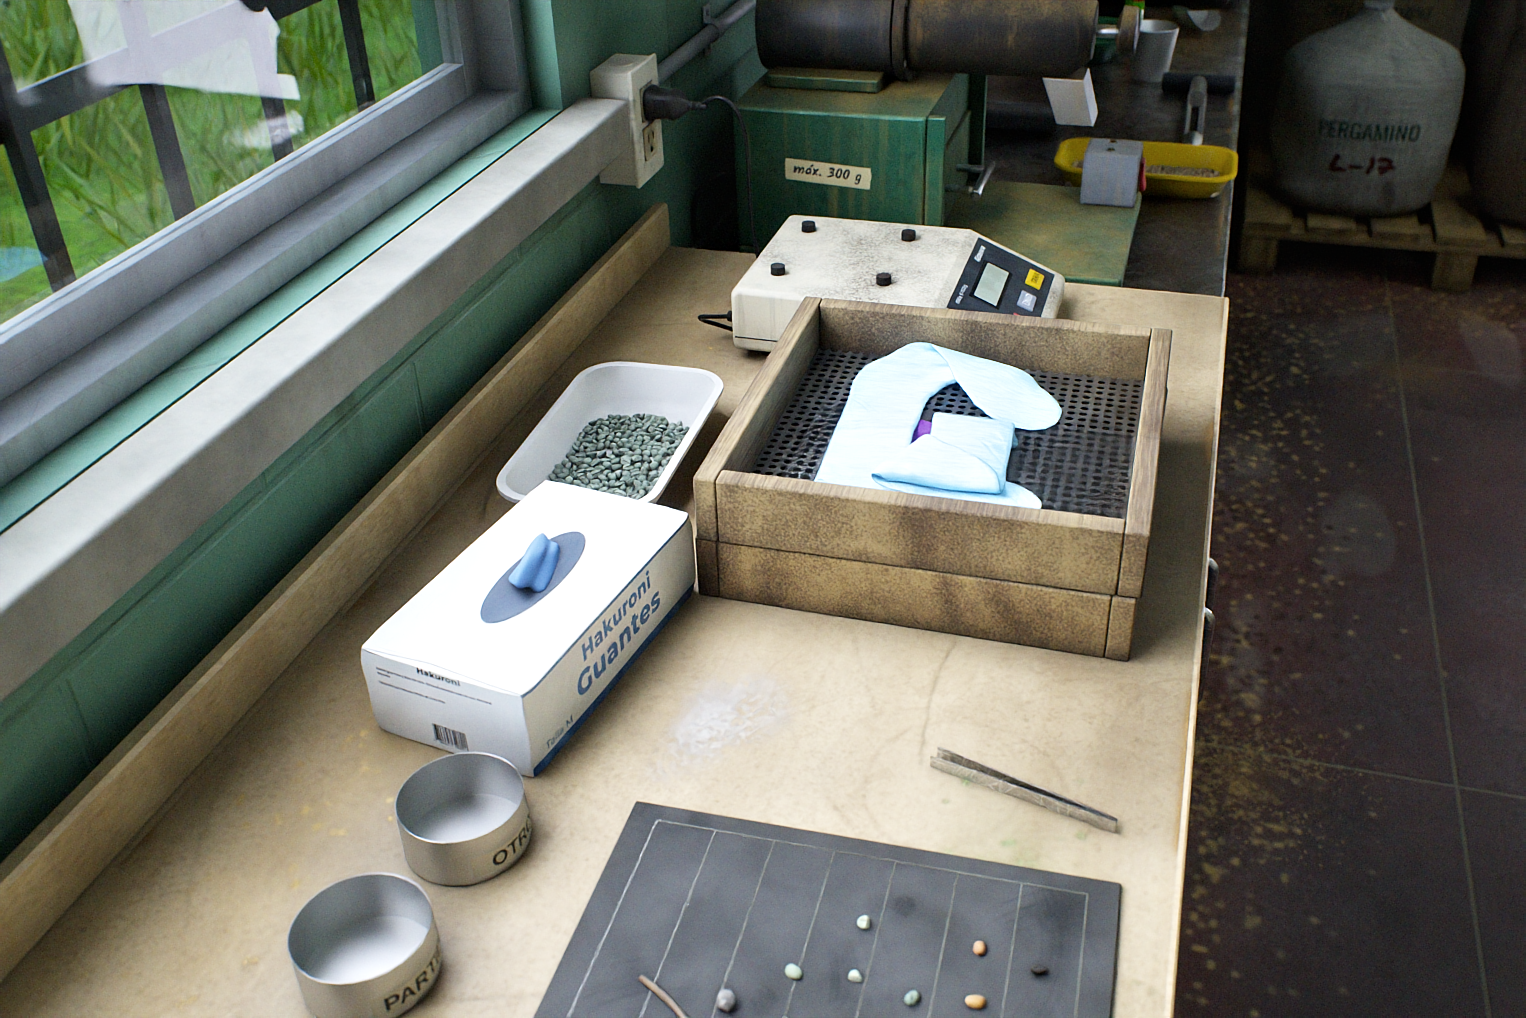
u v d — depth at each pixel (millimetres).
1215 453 1160
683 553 987
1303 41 3521
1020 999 717
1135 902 771
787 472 1038
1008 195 1778
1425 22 3610
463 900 785
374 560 1046
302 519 1005
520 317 1294
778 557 977
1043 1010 711
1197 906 1916
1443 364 3188
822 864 796
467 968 746
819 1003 718
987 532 918
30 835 767
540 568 922
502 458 1185
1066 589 926
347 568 1013
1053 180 1916
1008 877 784
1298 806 2065
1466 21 3890
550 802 847
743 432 1010
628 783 859
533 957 751
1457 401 3046
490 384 1191
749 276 1304
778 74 1619
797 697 920
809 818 830
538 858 810
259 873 806
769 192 1620
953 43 1561
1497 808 2051
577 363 1326
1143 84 2263
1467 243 3426
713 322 1348
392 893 764
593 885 792
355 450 1059
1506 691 2262
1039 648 955
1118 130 2080
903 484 1011
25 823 788
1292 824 2036
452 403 1193
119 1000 736
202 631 915
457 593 914
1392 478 2797
